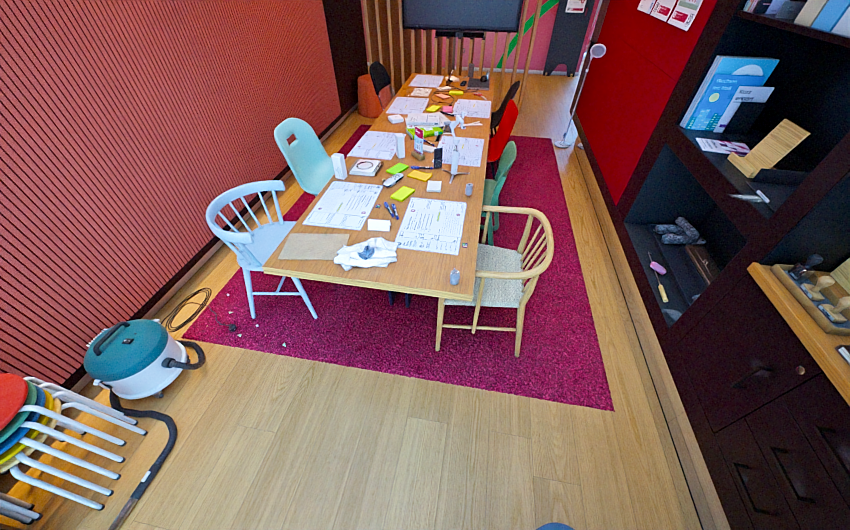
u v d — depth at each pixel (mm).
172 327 2060
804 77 1500
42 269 1452
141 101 1776
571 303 2198
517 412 1693
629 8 2556
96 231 1646
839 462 797
